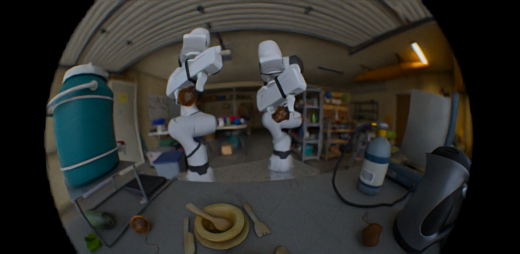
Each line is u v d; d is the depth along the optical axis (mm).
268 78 371
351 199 273
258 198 344
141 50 969
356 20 641
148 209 226
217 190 382
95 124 94
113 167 152
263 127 8721
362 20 588
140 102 2428
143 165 2075
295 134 2888
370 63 2117
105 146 129
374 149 253
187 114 582
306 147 2407
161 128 2460
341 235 168
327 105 2427
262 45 356
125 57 865
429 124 109
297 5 718
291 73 285
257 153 3083
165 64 2386
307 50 2431
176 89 265
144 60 1719
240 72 4300
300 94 2838
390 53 1193
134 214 183
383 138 240
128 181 315
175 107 4591
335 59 2611
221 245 169
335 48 2029
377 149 243
